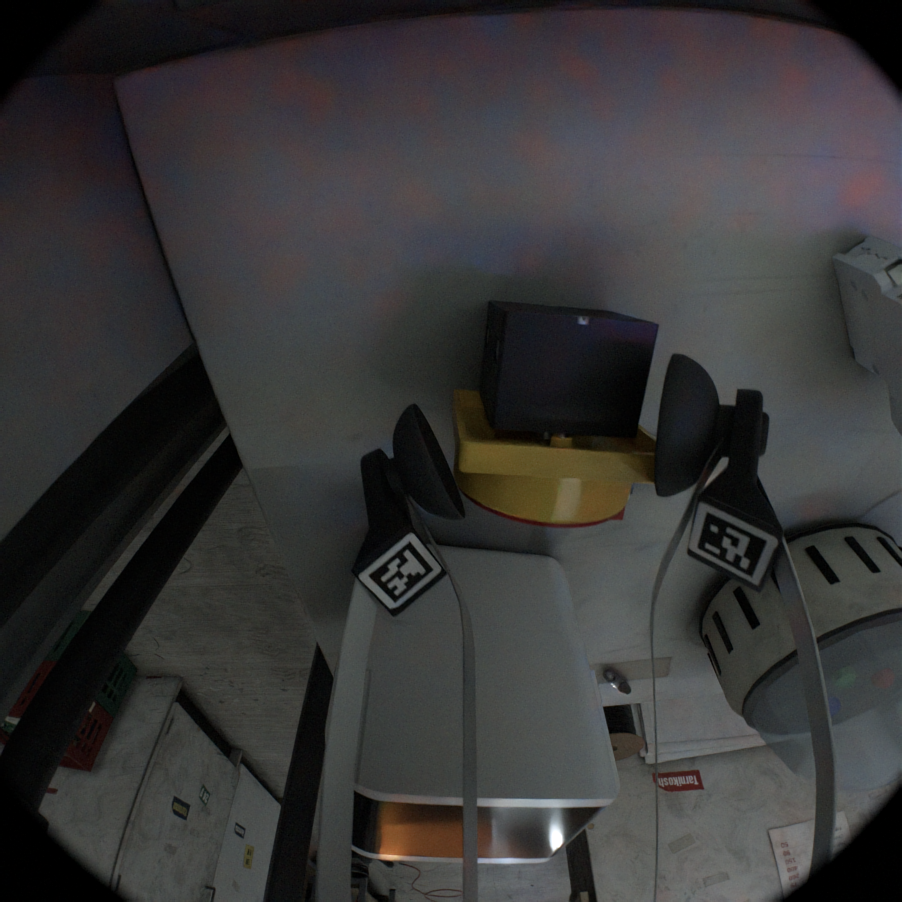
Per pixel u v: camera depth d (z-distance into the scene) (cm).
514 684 18.2
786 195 15.5
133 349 15.0
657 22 12.8
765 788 104.1
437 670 18.3
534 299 17.7
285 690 149.4
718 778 108.1
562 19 12.9
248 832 169.7
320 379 19.4
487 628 20.2
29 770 12.2
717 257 16.8
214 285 17.3
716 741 110.1
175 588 121.8
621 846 99.1
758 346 18.7
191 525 23.3
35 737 13.0
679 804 104.7
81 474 22.5
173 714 136.7
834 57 12.8
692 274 17.1
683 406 11.7
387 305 17.8
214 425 28.1
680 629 29.1
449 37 13.2
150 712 136.5
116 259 14.3
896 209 15.5
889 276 14.5
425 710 16.9
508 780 15.3
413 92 14.0
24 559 18.6
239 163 15.0
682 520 11.2
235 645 135.8
